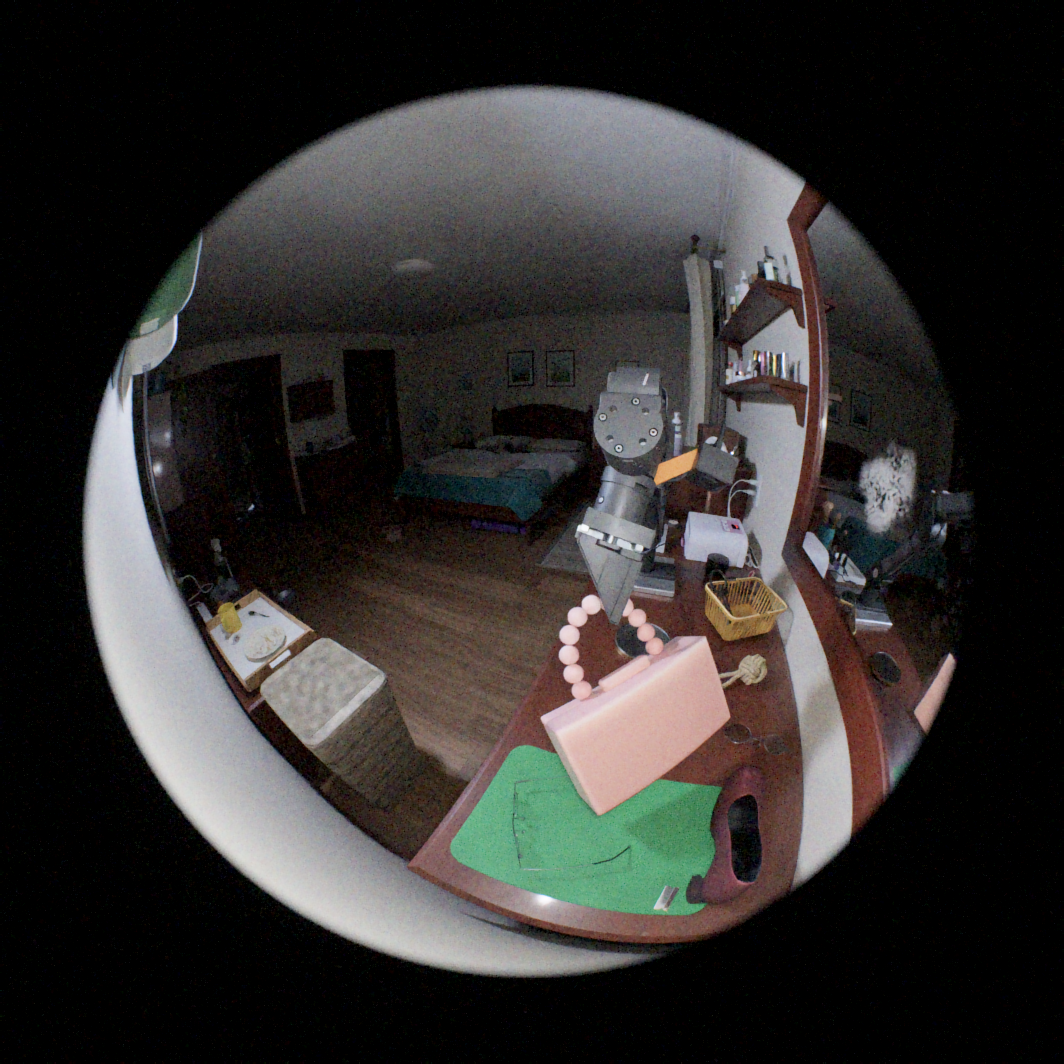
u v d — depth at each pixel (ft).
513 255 5.873
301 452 10.250
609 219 3.917
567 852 0.832
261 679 2.284
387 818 2.453
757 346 2.979
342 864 0.458
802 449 1.917
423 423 15.298
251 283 3.574
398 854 1.891
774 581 2.320
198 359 5.342
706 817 0.864
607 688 1.012
